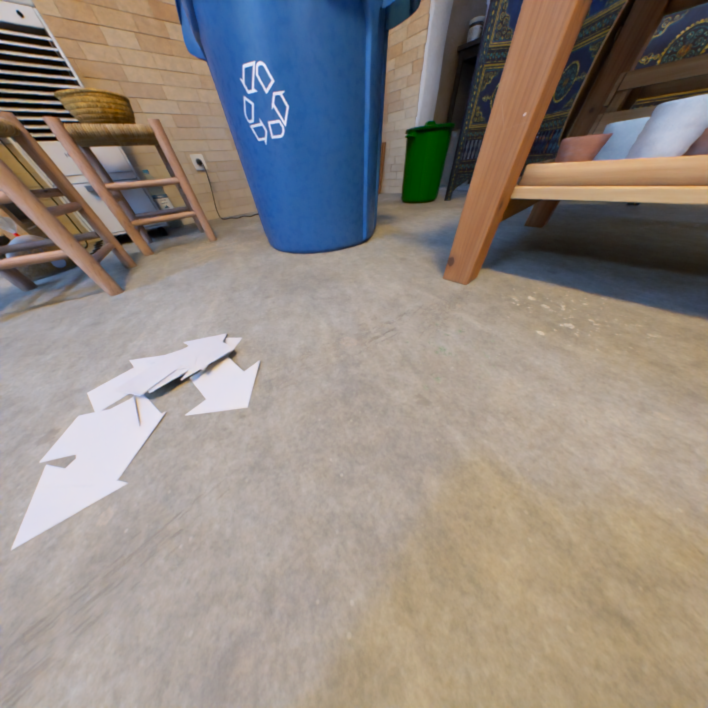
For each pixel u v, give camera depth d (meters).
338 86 0.522
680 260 0.545
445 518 0.191
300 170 0.617
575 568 0.163
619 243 0.663
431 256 0.695
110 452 0.258
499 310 0.433
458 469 0.220
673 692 0.124
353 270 0.651
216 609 0.160
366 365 0.342
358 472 0.224
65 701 0.136
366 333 0.406
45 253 0.531
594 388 0.280
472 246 0.468
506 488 0.204
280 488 0.218
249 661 0.142
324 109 0.538
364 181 0.706
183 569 0.178
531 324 0.391
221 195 1.605
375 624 0.150
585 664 0.133
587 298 0.443
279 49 0.464
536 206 0.830
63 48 0.965
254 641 0.148
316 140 0.574
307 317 0.465
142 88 1.152
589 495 0.196
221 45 0.488
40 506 0.220
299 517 0.199
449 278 0.547
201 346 0.399
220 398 0.310
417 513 0.195
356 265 0.682
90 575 0.179
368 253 0.763
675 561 0.162
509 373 0.309
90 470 0.243
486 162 0.382
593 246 0.660
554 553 0.170
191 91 1.269
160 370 0.345
